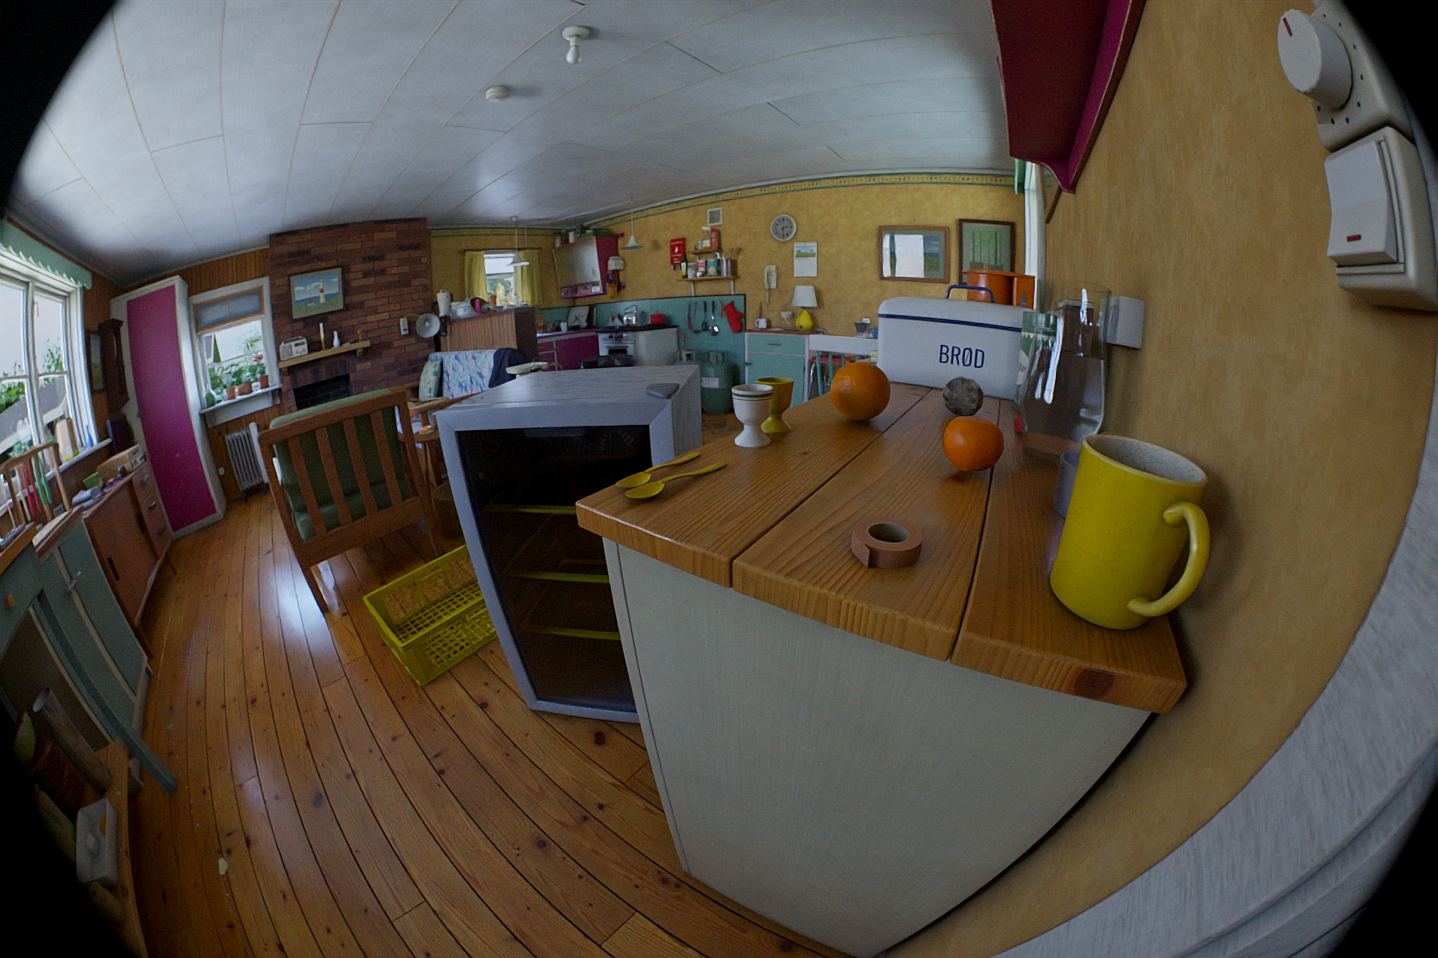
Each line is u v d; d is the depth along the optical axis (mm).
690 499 352
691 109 1904
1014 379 713
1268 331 102
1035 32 258
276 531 1887
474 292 4015
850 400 540
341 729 834
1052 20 223
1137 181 273
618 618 398
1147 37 128
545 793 817
